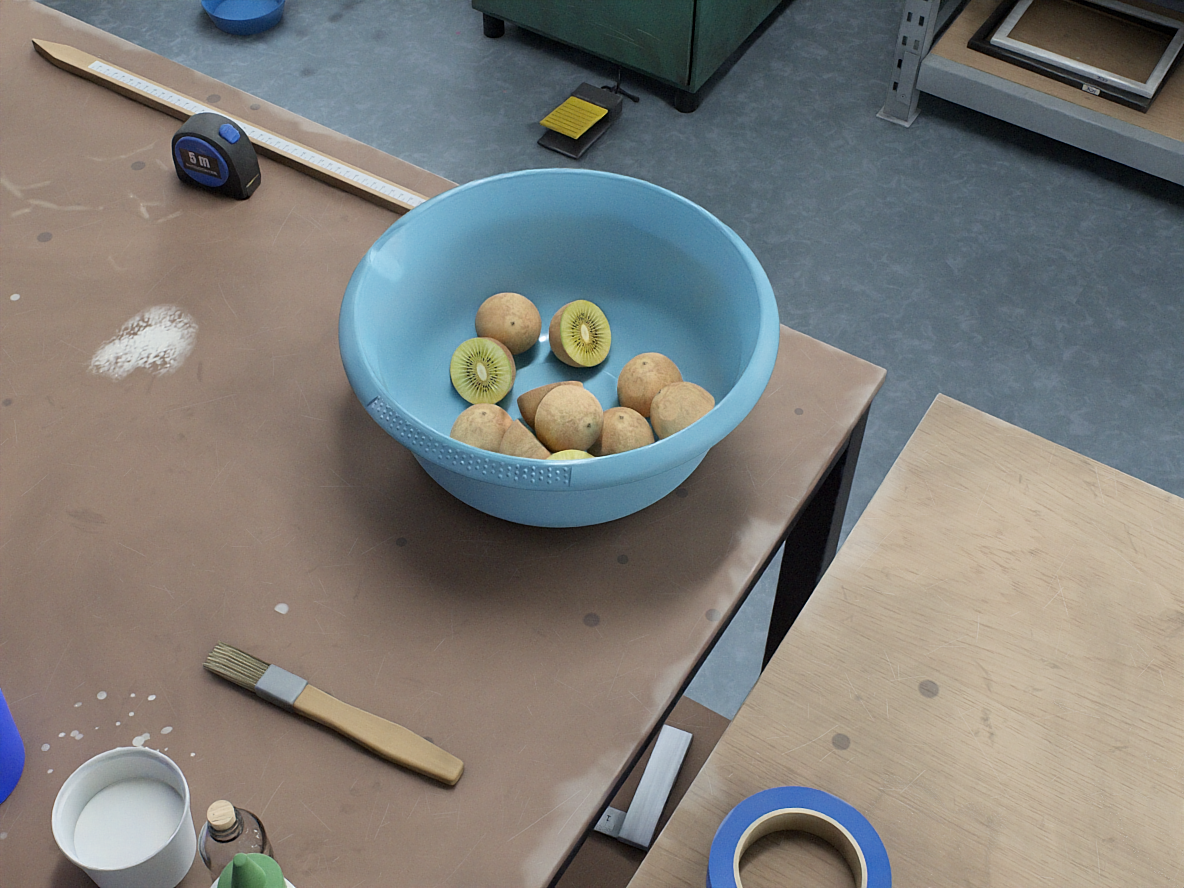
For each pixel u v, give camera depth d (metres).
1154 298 2.477
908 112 2.748
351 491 1.119
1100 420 2.301
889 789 0.967
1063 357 2.386
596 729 0.992
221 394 1.180
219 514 1.103
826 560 1.371
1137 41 2.710
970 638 1.043
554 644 1.035
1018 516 1.113
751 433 1.162
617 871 1.608
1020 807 0.960
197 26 2.934
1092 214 2.611
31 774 0.965
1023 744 0.990
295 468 1.133
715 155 2.700
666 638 1.039
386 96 2.798
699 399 1.116
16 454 1.138
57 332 1.221
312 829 0.944
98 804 0.914
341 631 1.039
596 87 2.750
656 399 1.125
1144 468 2.240
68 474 1.126
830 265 2.517
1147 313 2.454
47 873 0.922
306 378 1.192
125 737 0.983
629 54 2.721
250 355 1.208
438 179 1.352
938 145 2.728
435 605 1.054
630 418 1.122
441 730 0.990
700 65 2.688
